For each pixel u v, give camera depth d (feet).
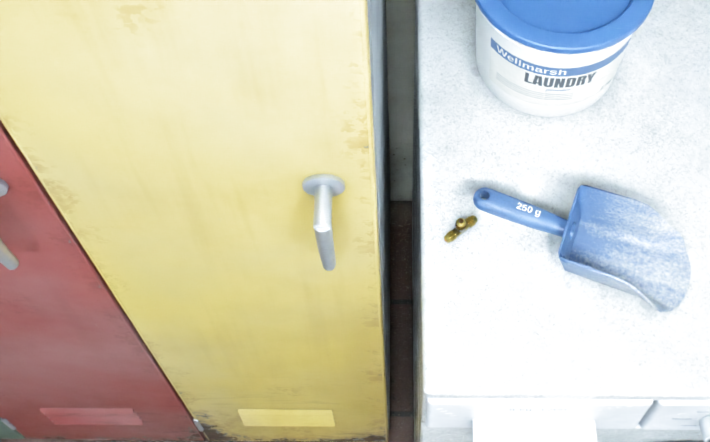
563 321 3.282
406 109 5.630
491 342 3.254
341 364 4.474
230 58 2.474
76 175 3.003
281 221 3.245
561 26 3.294
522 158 3.593
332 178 2.965
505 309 3.309
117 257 3.510
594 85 3.529
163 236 3.361
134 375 4.653
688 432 3.545
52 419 5.274
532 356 3.226
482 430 3.377
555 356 3.224
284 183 3.024
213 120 2.722
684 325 3.262
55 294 3.823
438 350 3.246
